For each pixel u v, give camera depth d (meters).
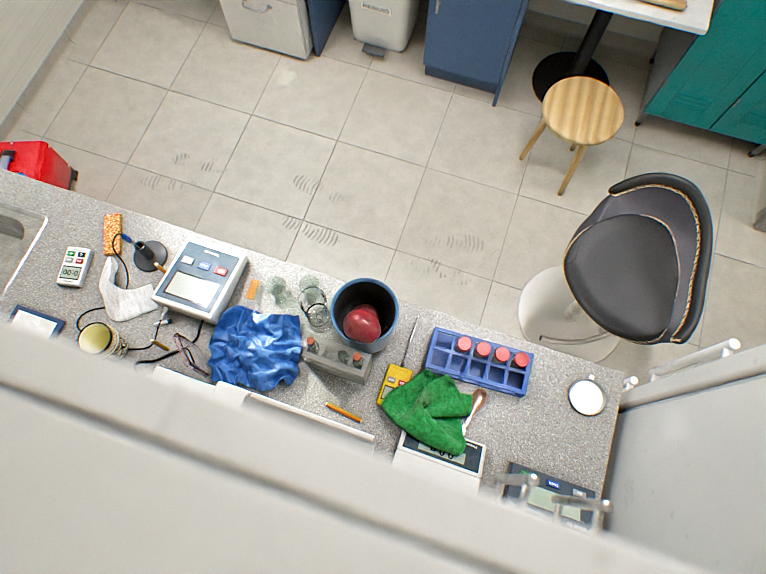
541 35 2.842
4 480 0.157
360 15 2.639
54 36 2.711
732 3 1.927
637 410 1.304
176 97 2.719
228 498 0.156
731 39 2.051
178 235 1.493
